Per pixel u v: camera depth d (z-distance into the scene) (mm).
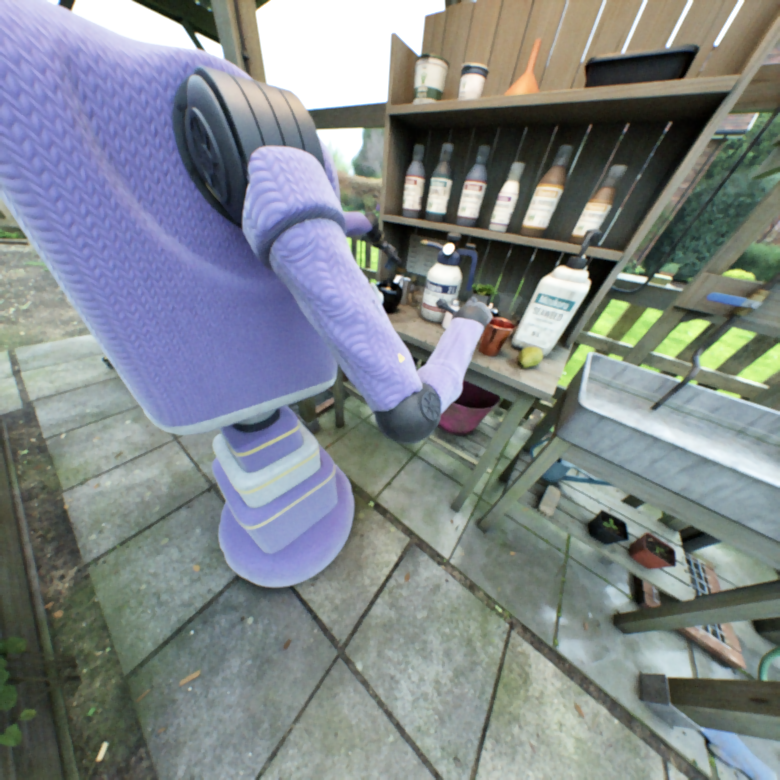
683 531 1171
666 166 699
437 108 799
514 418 777
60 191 195
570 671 840
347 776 639
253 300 335
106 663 742
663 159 697
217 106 179
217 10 554
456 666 816
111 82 190
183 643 789
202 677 739
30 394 1542
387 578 993
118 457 1272
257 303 340
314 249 222
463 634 881
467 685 786
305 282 231
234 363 362
